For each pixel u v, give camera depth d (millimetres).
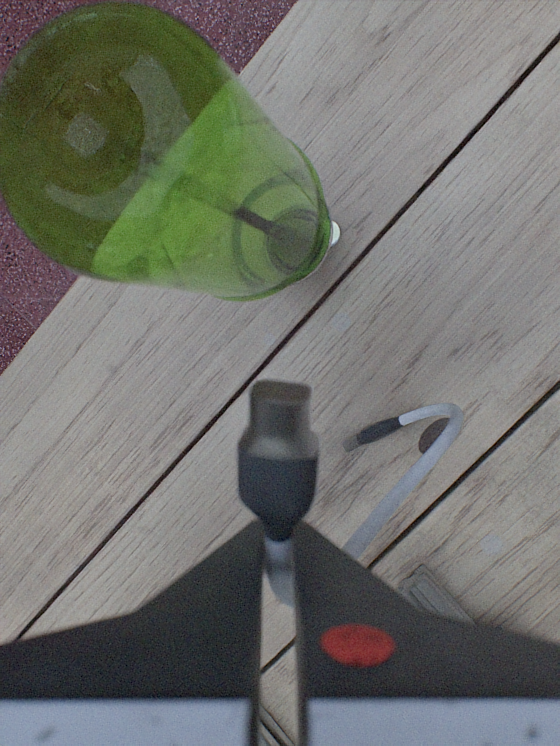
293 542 115
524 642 71
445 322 327
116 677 65
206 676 65
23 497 385
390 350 334
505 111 314
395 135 325
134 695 63
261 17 1082
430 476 335
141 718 57
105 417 370
